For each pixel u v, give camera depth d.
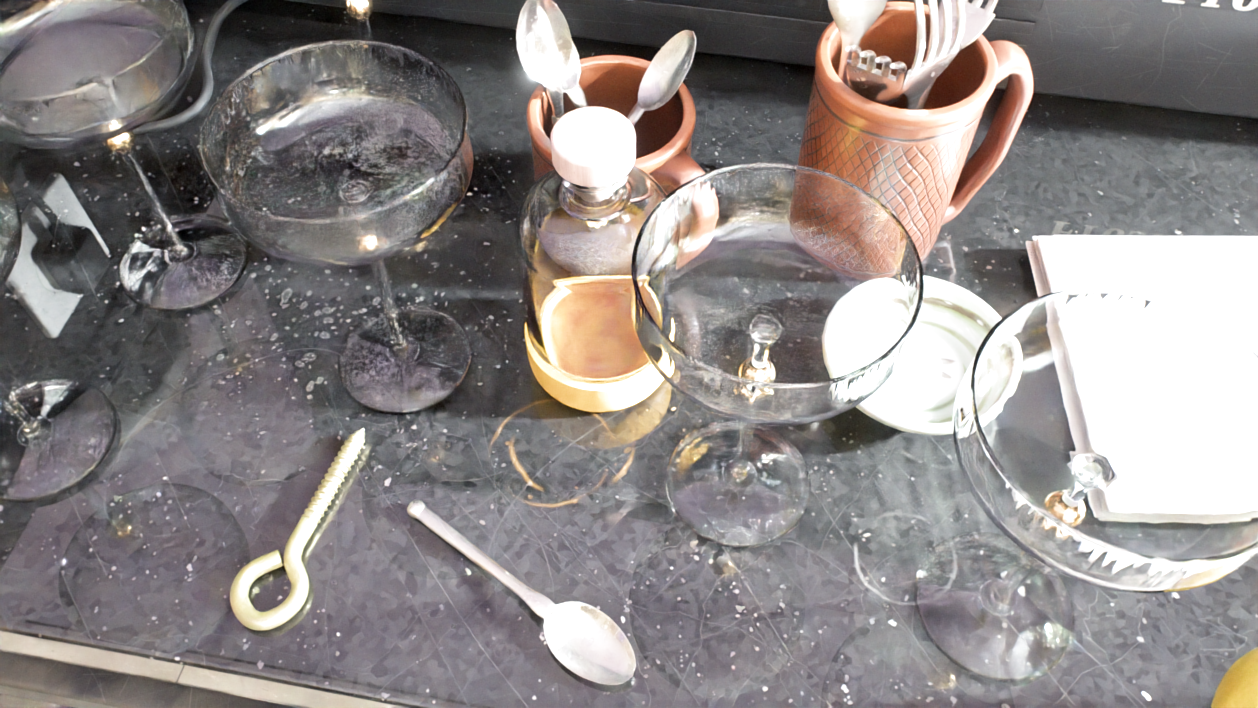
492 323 0.568
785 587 0.482
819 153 0.532
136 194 0.621
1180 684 0.457
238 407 0.537
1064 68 0.630
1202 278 0.565
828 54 0.508
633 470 0.516
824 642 0.467
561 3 0.660
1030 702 0.452
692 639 0.468
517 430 0.529
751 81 0.679
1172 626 0.472
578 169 0.418
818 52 0.509
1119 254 0.575
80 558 0.490
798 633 0.469
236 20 0.713
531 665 0.461
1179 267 0.569
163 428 0.530
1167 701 0.453
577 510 0.504
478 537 0.496
